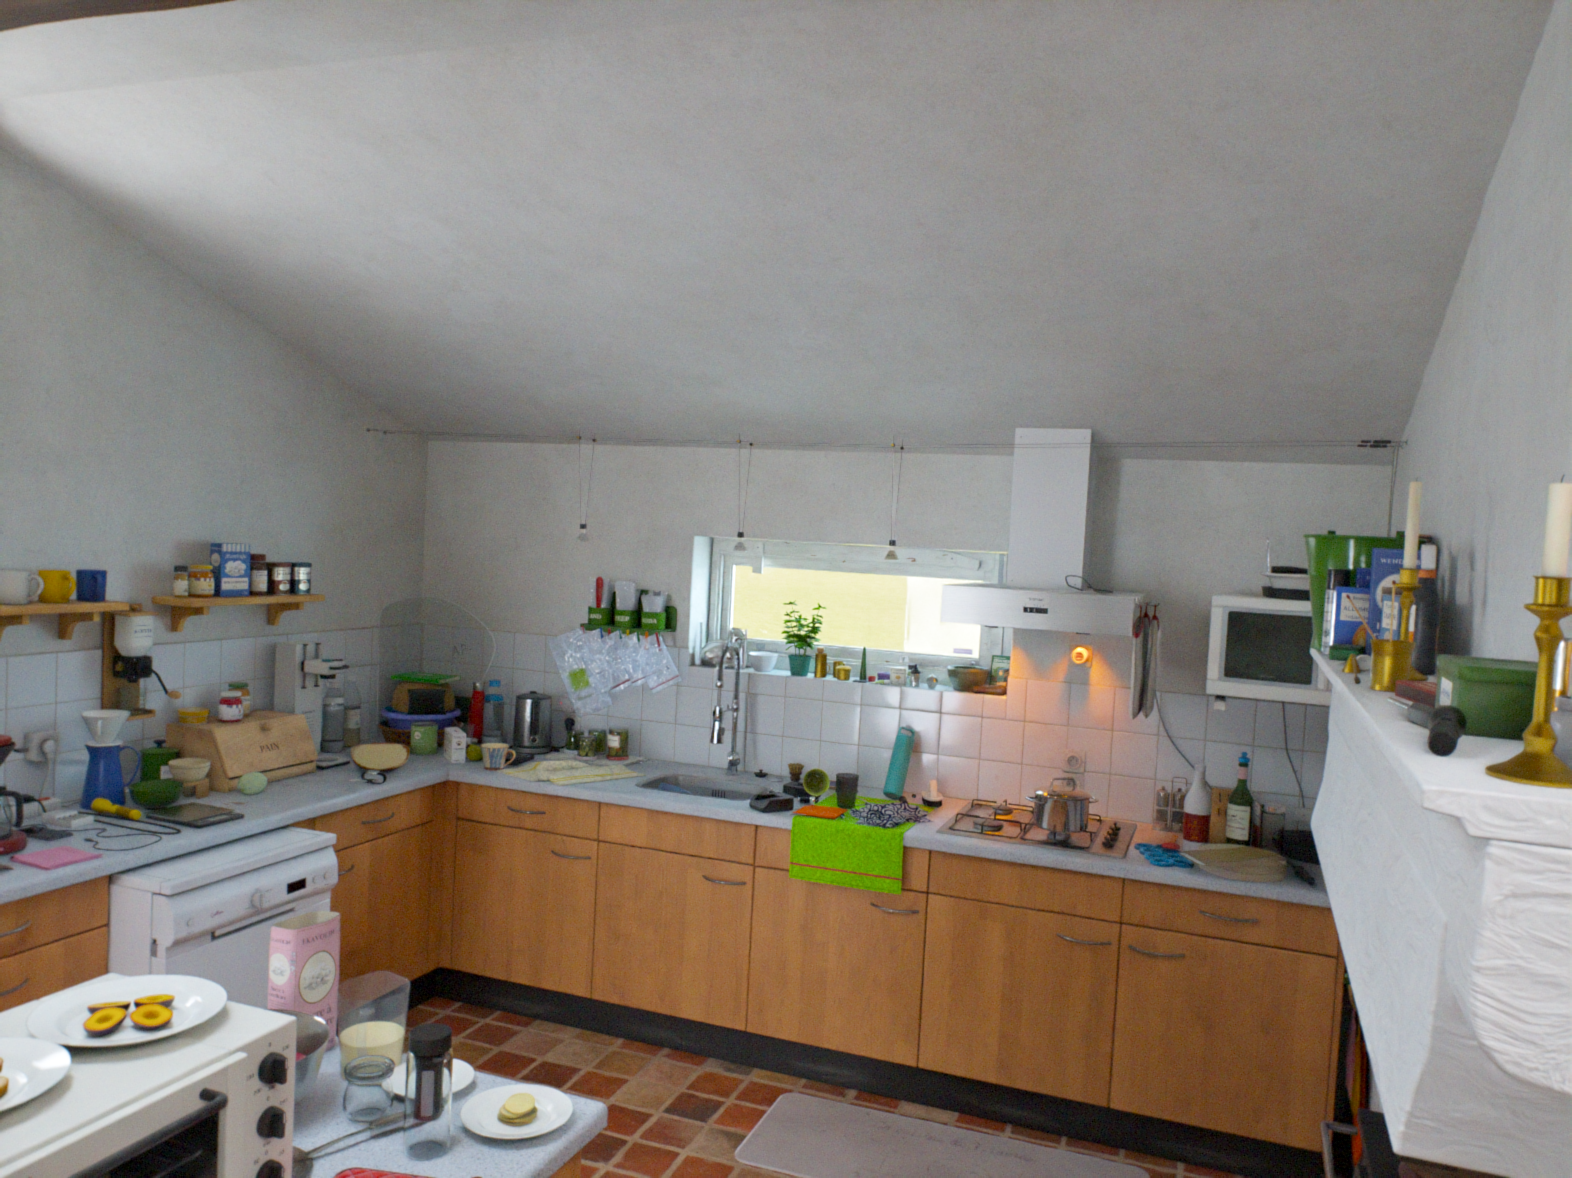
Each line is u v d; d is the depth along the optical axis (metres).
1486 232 2.472
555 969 4.280
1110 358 3.448
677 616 4.728
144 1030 1.470
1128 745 4.124
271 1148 1.517
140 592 3.834
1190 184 2.633
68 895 3.001
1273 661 3.530
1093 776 4.169
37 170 3.419
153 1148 1.489
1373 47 2.173
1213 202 2.680
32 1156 1.197
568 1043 4.188
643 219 3.138
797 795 4.198
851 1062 3.947
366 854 4.037
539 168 2.989
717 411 4.297
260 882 3.329
